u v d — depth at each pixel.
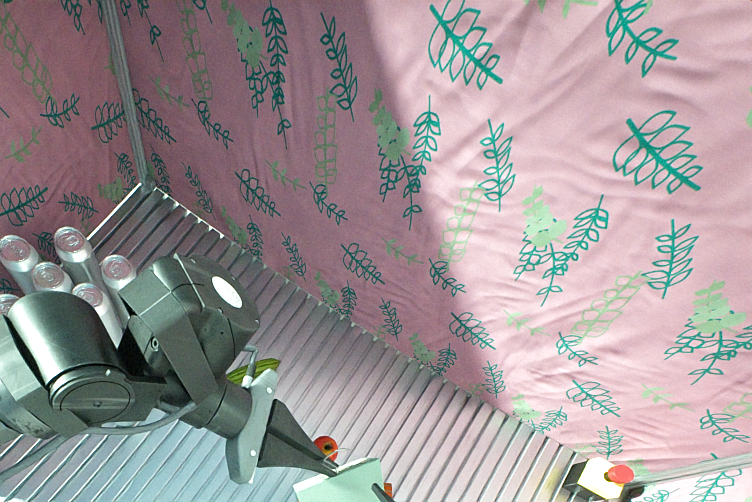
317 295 0.847
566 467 0.822
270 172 0.690
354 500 0.433
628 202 0.483
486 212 0.561
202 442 0.748
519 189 0.523
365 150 0.582
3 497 0.683
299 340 0.826
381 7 0.468
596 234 0.520
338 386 0.809
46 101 0.632
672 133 0.428
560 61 0.428
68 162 0.710
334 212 0.679
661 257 0.508
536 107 0.461
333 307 0.848
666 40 0.387
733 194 0.440
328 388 0.805
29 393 0.187
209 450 0.745
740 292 0.499
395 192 0.602
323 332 0.837
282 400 0.801
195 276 0.198
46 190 0.702
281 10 0.520
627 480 0.727
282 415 0.322
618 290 0.557
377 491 0.373
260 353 0.809
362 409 0.813
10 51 0.563
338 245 0.723
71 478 0.709
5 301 0.607
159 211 0.863
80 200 0.769
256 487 0.748
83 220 0.798
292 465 0.335
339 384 0.810
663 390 0.636
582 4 0.395
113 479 0.723
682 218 0.472
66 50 0.621
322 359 0.821
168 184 0.849
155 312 0.185
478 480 0.787
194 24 0.590
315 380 0.820
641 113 0.427
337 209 0.672
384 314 0.788
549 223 0.535
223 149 0.710
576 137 0.463
